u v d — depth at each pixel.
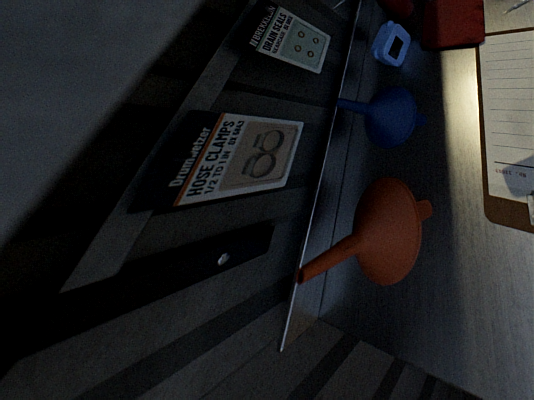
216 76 0.259
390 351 0.242
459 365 0.214
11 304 0.149
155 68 0.238
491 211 0.261
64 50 0.059
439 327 0.234
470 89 0.357
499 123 0.306
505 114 0.308
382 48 0.397
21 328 0.139
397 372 0.470
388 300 0.266
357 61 0.499
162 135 0.209
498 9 0.415
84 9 0.063
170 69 0.251
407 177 0.332
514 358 0.201
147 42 0.073
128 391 0.181
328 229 0.333
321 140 0.433
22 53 0.054
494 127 0.306
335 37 0.540
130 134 0.218
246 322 0.256
